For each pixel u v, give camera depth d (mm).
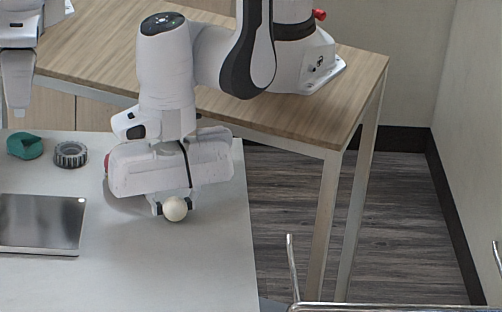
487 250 3245
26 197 1941
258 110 2268
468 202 3436
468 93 3456
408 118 3857
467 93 3466
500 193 3141
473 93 3405
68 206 1937
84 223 1935
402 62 3720
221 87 1856
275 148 3859
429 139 3885
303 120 2261
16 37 1877
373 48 3676
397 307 1742
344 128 2259
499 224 3144
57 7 2416
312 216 3604
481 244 3301
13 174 2012
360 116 2345
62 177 2023
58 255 1862
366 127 2585
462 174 3503
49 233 1878
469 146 3436
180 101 1840
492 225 3205
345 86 2379
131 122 1847
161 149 1907
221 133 1933
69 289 1808
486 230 3258
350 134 2288
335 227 3577
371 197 3720
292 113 2275
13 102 1917
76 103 3252
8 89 1906
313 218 3597
